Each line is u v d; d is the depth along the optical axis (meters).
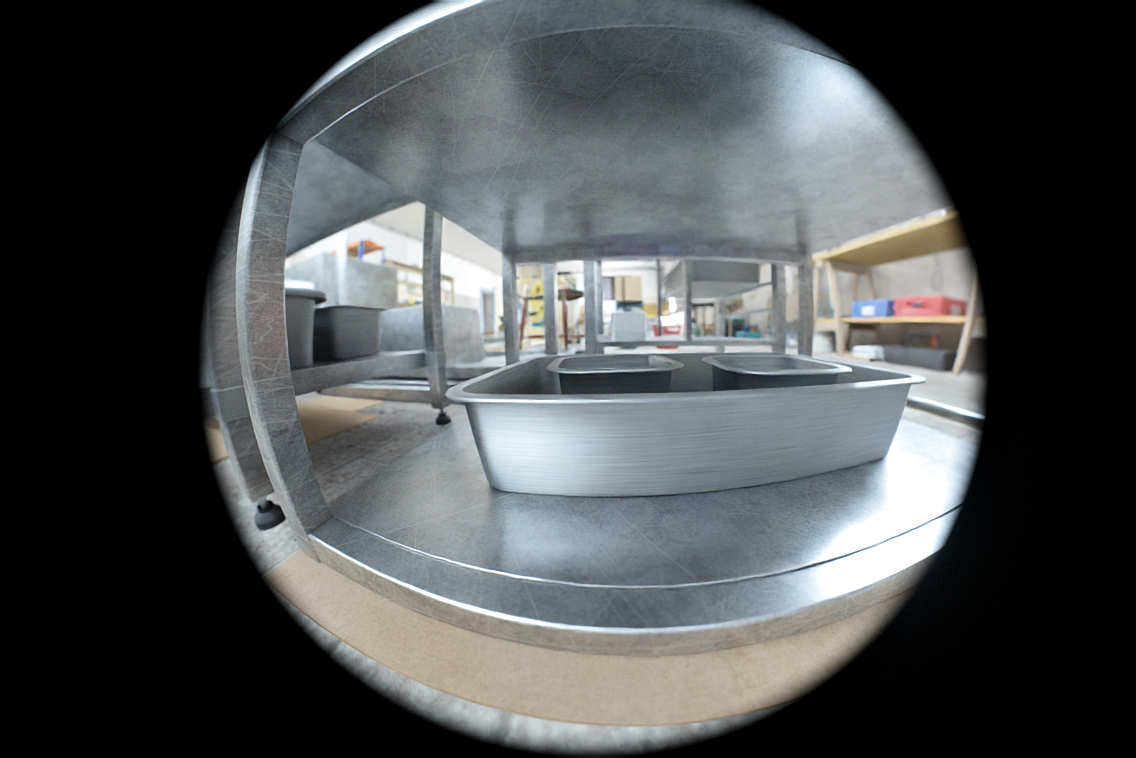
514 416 0.186
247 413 0.125
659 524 0.163
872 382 0.159
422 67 0.078
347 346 0.341
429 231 0.412
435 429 0.438
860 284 1.580
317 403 0.545
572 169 0.245
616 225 0.415
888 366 0.902
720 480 0.189
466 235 6.268
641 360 0.406
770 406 0.173
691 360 0.461
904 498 0.119
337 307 0.315
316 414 0.453
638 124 0.173
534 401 0.167
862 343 1.618
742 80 0.110
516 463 0.195
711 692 0.064
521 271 2.461
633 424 0.181
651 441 0.184
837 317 1.392
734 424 0.177
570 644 0.090
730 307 2.762
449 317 1.018
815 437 0.177
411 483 0.202
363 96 0.081
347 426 0.403
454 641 0.091
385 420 0.468
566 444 0.188
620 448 0.186
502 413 0.186
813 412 0.172
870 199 0.206
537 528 0.162
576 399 0.166
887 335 1.347
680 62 0.105
